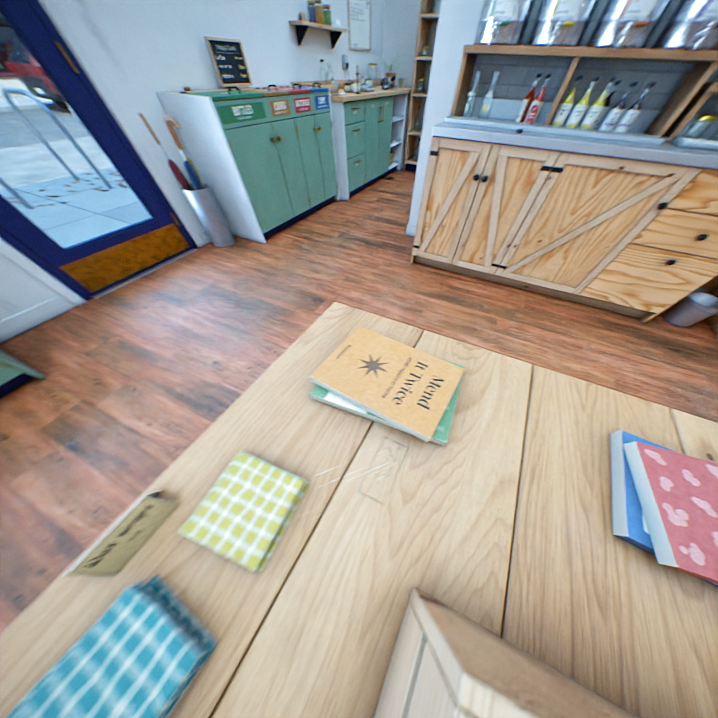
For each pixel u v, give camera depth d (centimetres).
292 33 210.0
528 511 27.8
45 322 149.0
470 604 22.9
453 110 140.7
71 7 116.7
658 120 123.9
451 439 32.9
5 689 19.1
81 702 17.5
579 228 137.8
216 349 139.3
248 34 182.7
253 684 19.6
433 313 165.1
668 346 151.5
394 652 20.5
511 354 143.5
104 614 20.2
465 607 22.7
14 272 133.0
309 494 28.3
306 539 25.7
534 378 39.8
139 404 116.2
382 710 17.7
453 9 130.3
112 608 20.4
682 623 22.5
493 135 122.1
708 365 142.5
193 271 188.5
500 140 122.4
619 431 32.8
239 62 179.0
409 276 192.9
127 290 171.2
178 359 134.0
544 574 24.4
